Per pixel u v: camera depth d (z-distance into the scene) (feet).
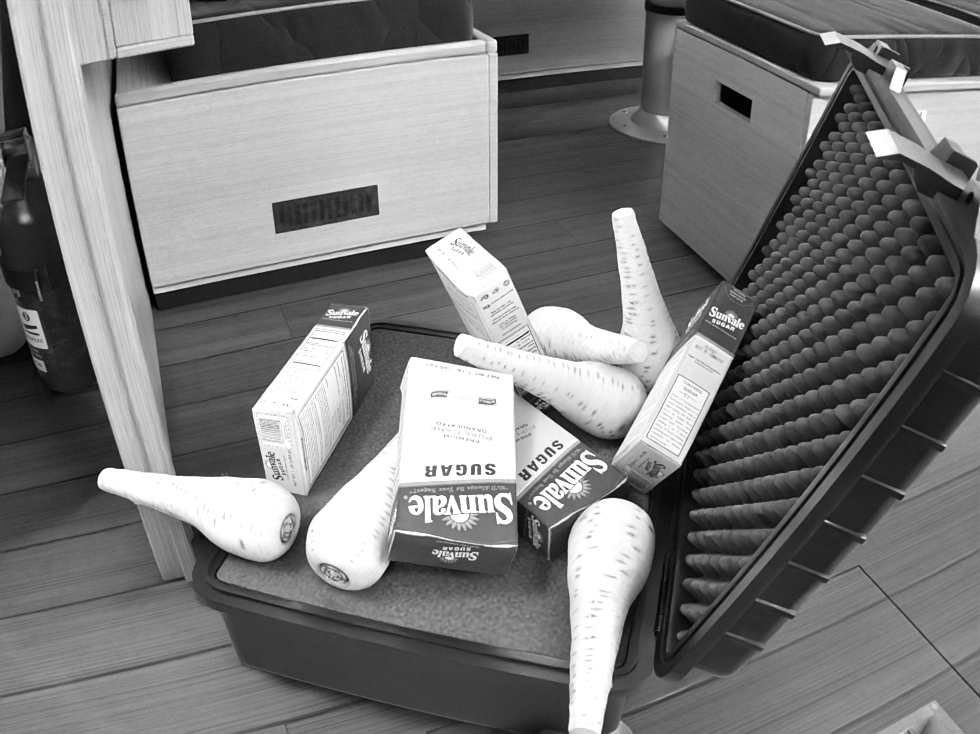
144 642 2.554
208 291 4.300
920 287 1.457
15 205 2.519
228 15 3.616
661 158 5.813
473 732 2.295
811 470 1.606
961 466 3.119
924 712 2.225
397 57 3.910
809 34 3.327
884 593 2.631
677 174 4.611
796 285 2.140
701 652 1.714
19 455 3.318
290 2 3.730
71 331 2.758
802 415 1.852
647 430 2.184
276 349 3.946
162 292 4.135
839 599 2.623
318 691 2.417
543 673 1.916
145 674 2.450
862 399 1.498
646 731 2.271
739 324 2.355
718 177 4.212
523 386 2.453
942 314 1.236
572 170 5.642
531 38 6.772
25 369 3.842
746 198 4.004
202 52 3.638
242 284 4.350
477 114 4.203
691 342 2.315
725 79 3.971
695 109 4.296
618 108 6.720
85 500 3.102
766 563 1.536
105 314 2.222
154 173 3.775
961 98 3.597
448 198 4.387
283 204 4.073
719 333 2.333
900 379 1.315
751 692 2.355
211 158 3.839
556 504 2.222
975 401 1.299
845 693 2.317
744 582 1.600
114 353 2.289
